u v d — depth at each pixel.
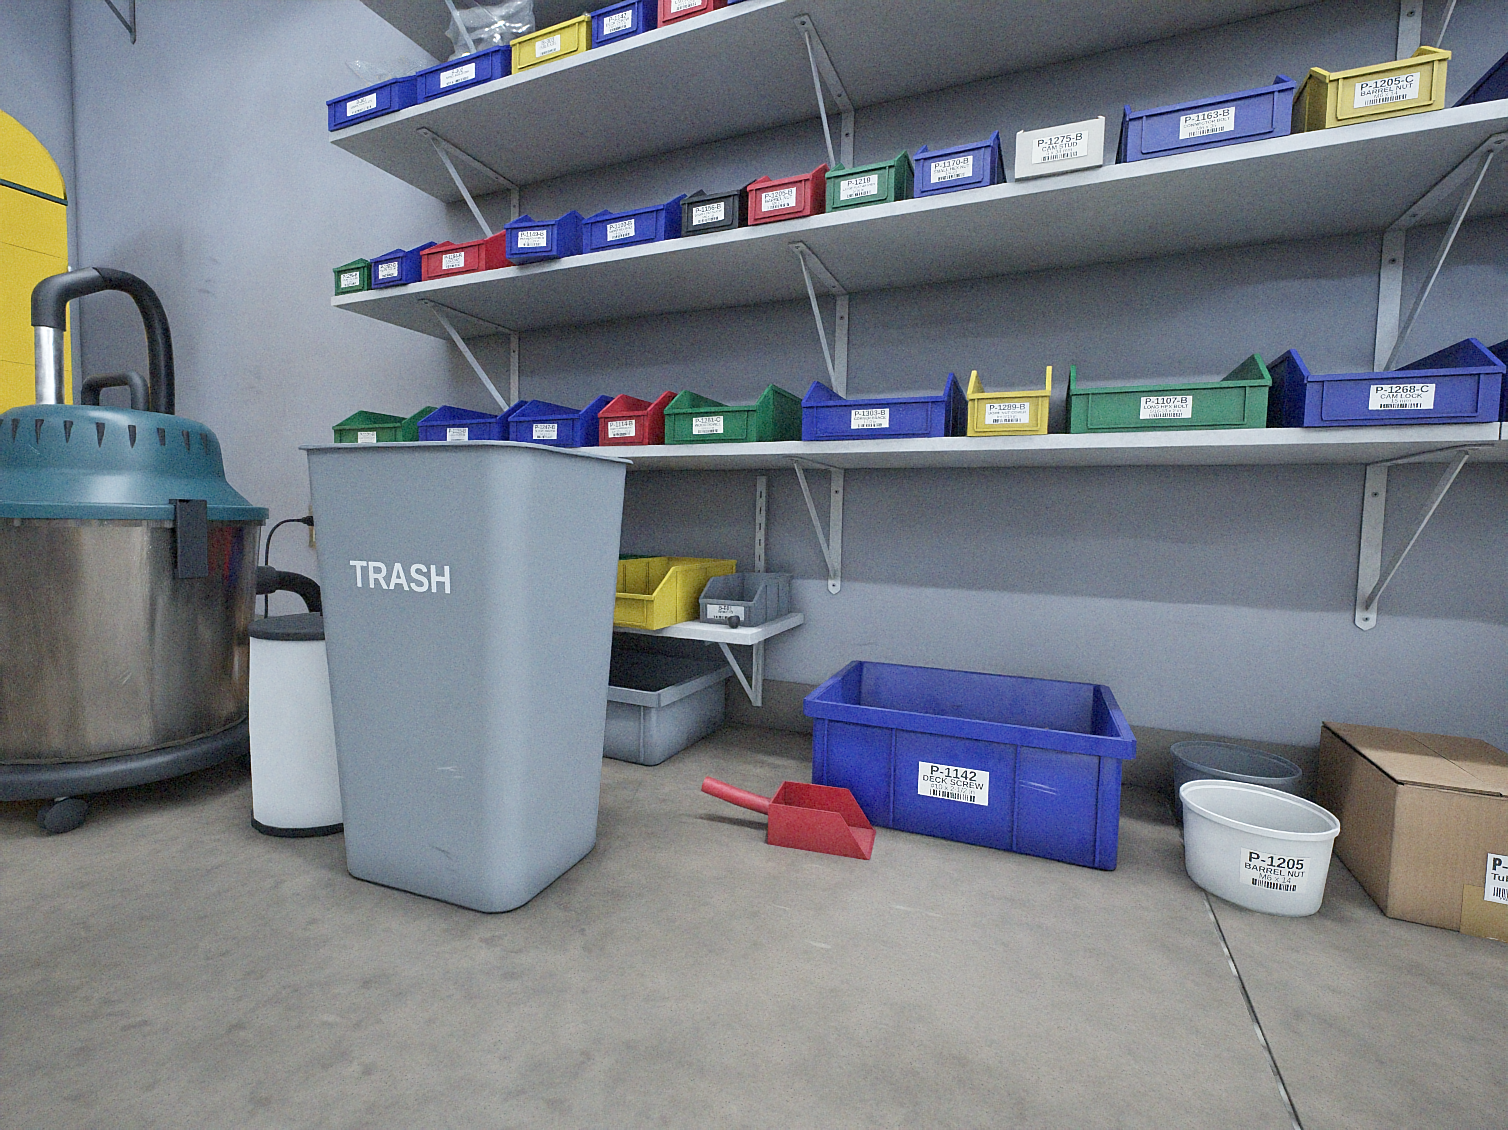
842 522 1.317
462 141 1.412
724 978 0.634
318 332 1.915
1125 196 0.888
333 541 0.747
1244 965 0.670
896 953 0.676
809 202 1.001
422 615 0.714
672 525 1.473
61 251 1.777
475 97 1.261
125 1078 0.509
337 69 1.837
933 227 0.994
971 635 1.228
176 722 0.971
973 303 1.202
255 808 0.908
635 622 1.136
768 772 1.151
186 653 0.972
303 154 1.908
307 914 0.719
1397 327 0.968
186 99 2.120
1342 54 0.983
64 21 2.363
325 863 0.823
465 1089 0.506
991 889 0.799
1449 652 0.963
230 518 1.002
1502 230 0.923
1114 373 1.118
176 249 2.176
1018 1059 0.546
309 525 1.863
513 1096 0.501
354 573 0.741
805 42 1.090
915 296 1.243
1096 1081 0.526
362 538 0.732
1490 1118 0.501
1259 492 1.045
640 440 1.140
